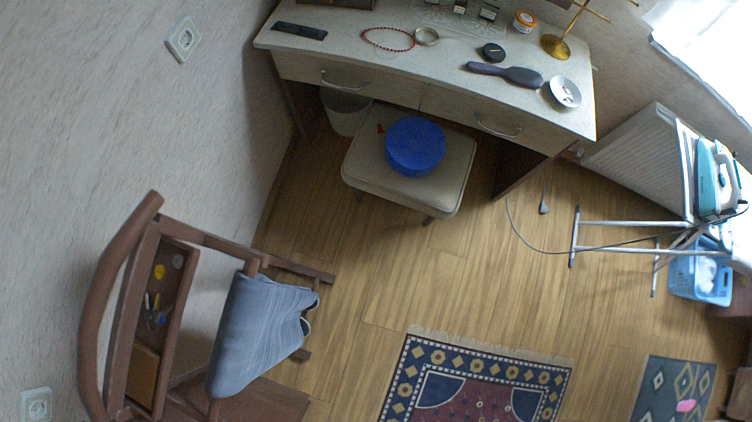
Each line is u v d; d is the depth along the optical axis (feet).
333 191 4.755
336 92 4.652
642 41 2.171
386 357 4.253
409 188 3.305
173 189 2.298
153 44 1.514
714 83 1.943
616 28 2.229
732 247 1.699
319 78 2.888
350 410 4.072
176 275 1.485
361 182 3.371
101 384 1.669
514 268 4.535
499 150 4.943
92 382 0.949
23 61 0.696
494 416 4.015
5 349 0.818
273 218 4.658
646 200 4.821
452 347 4.277
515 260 4.561
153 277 1.479
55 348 1.220
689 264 3.903
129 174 1.737
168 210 2.303
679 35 1.498
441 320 4.370
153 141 1.884
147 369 1.313
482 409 4.045
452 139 3.383
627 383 4.069
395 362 4.238
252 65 2.843
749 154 2.309
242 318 1.660
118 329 1.168
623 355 4.192
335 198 4.732
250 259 1.760
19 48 0.644
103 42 1.131
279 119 4.002
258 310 1.795
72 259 1.355
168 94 1.863
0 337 0.792
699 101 2.313
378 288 4.462
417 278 4.497
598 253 4.590
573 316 4.367
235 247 1.838
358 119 4.394
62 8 0.771
